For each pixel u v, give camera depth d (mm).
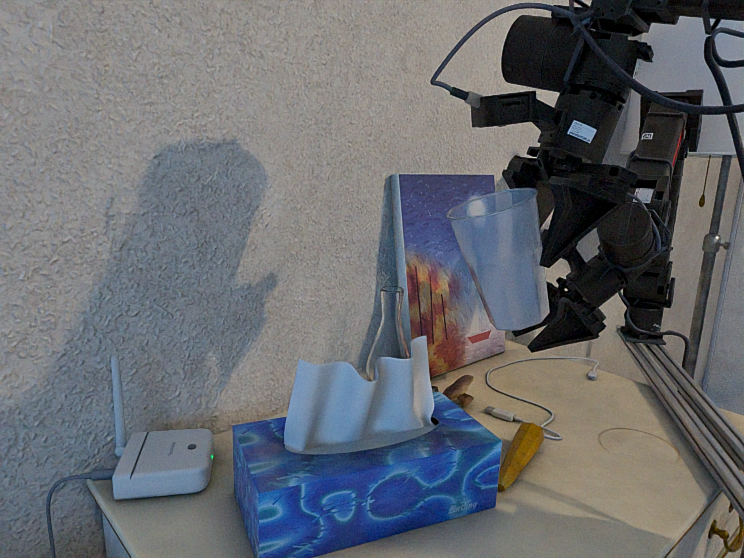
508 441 675
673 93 840
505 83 959
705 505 566
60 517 589
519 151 1027
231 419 712
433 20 815
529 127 1034
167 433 608
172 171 598
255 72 641
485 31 898
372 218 810
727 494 573
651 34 1049
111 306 583
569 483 592
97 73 531
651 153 780
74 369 570
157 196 593
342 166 754
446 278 875
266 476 457
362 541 487
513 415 728
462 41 441
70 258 547
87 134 536
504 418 729
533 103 455
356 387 488
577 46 464
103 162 550
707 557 649
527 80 509
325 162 733
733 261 2038
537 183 537
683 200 1640
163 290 617
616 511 547
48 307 542
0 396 529
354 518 478
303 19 670
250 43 630
